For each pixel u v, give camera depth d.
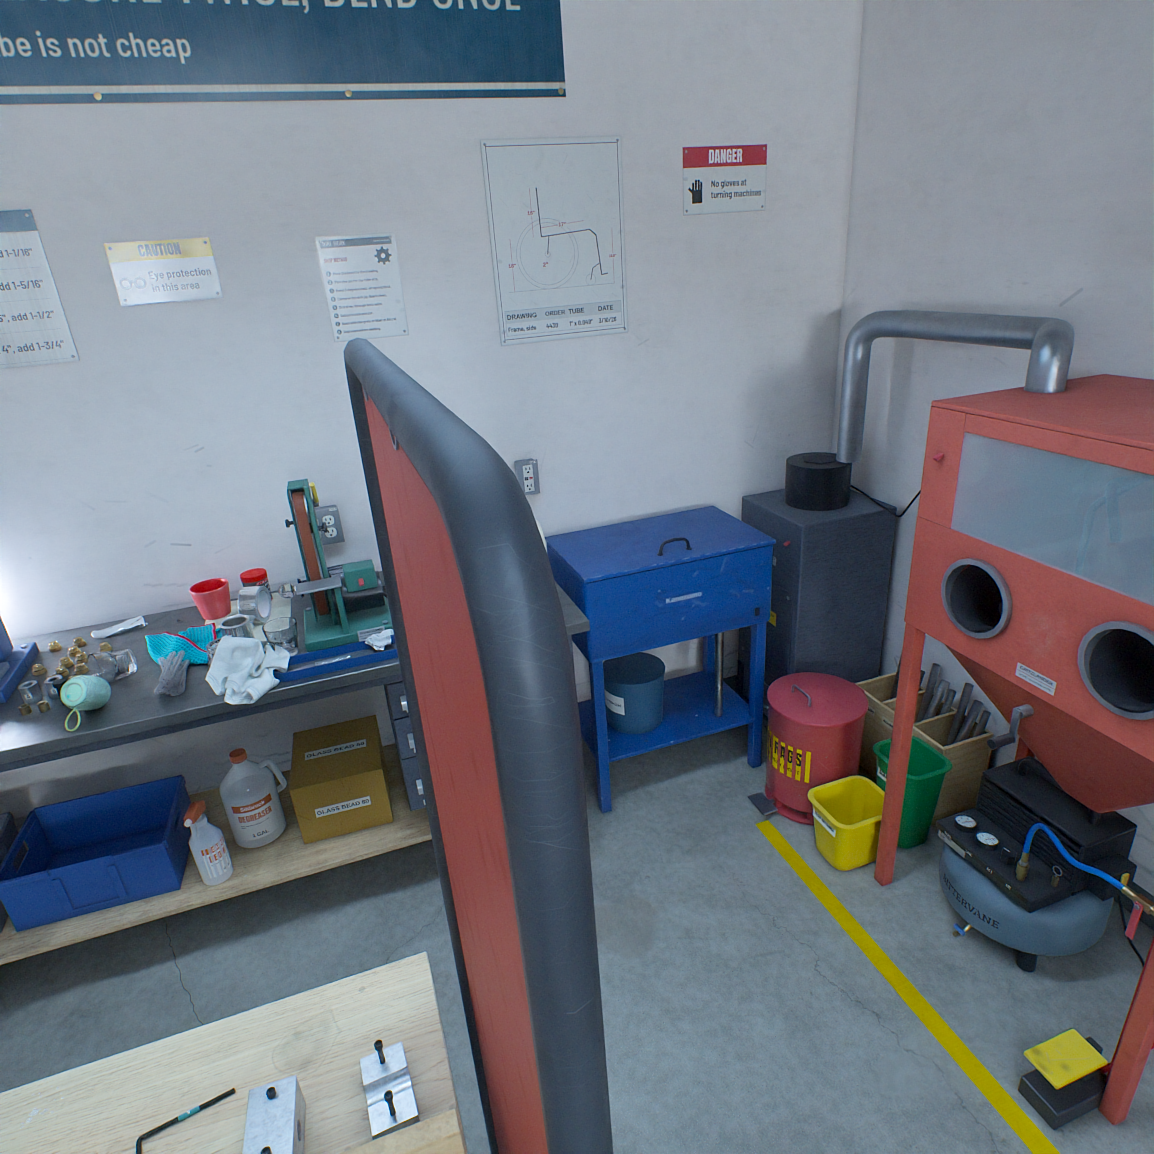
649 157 2.254
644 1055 1.768
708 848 2.360
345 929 2.169
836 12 2.284
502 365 2.331
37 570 2.103
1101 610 1.363
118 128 1.817
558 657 0.201
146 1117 0.841
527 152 2.134
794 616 2.569
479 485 0.213
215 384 2.085
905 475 2.518
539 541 0.212
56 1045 1.897
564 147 2.161
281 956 2.098
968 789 2.375
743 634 2.932
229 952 2.123
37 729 1.684
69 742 1.655
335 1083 0.861
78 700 1.675
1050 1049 1.569
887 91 2.279
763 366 2.636
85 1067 0.900
